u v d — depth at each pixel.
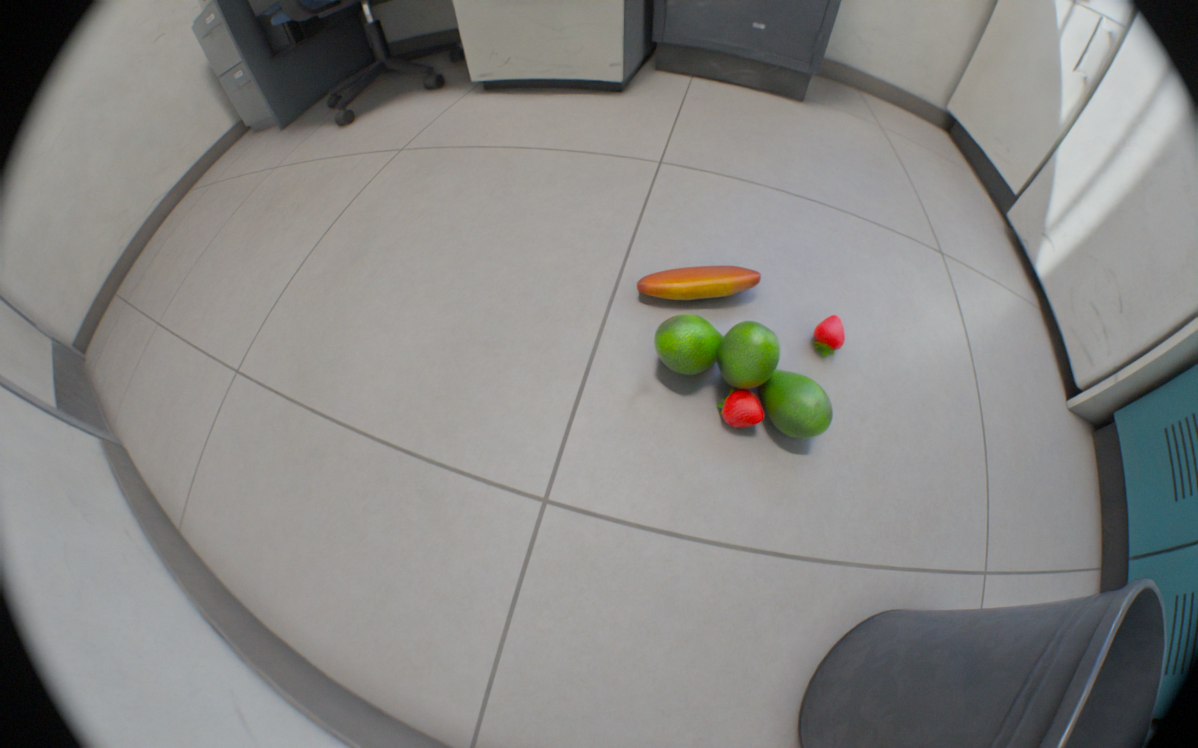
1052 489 0.329
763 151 0.633
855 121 0.760
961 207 0.620
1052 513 0.312
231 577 0.295
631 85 0.770
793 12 0.541
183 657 0.130
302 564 0.318
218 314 0.486
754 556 0.336
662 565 0.335
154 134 0.531
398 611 0.307
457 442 0.388
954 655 0.143
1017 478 0.346
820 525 0.346
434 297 0.473
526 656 0.295
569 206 0.545
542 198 0.555
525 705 0.272
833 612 0.304
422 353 0.436
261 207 0.636
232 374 0.427
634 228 0.521
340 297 0.481
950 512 0.338
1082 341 0.351
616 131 0.652
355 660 0.277
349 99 0.739
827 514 0.350
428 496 0.362
